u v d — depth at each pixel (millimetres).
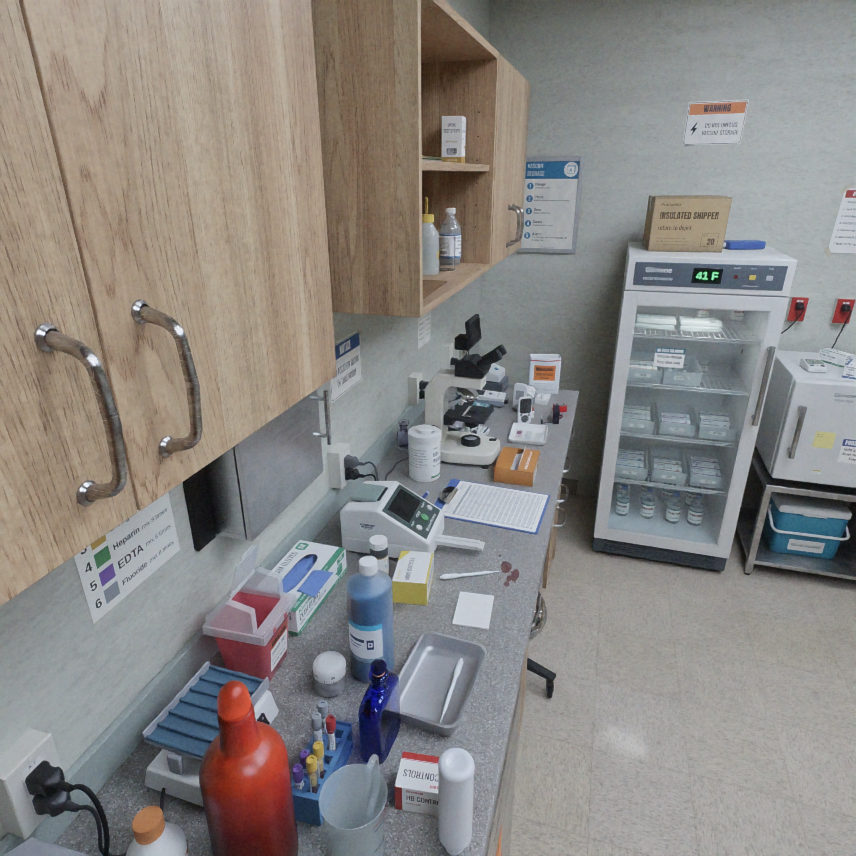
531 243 3191
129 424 521
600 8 2744
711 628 2601
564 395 2655
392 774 982
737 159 2807
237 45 606
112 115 471
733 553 3112
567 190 3046
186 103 546
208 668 1069
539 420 2385
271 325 721
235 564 1287
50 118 423
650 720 2165
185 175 554
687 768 1995
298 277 770
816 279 2896
